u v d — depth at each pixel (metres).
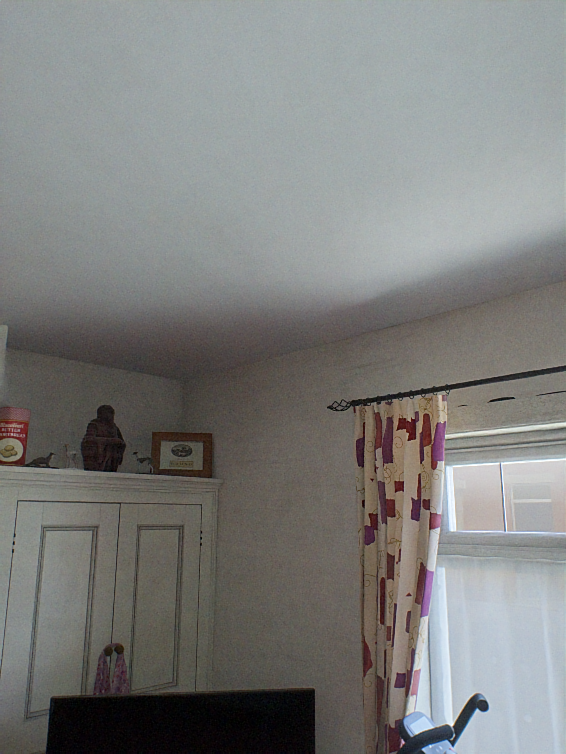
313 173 1.459
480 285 2.154
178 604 3.006
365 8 0.987
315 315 2.481
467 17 1.003
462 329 2.363
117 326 2.636
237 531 3.117
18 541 2.515
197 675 3.017
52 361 3.119
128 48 1.073
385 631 2.301
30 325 2.627
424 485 2.190
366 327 2.634
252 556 3.007
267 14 0.999
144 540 2.938
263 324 2.599
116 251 1.892
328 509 2.704
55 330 2.696
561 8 0.985
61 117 1.259
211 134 1.313
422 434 2.232
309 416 2.880
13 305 2.380
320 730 2.543
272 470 3.003
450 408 2.324
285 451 2.958
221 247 1.861
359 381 2.694
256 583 2.956
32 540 2.555
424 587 2.152
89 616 2.679
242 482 3.150
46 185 1.518
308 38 1.049
